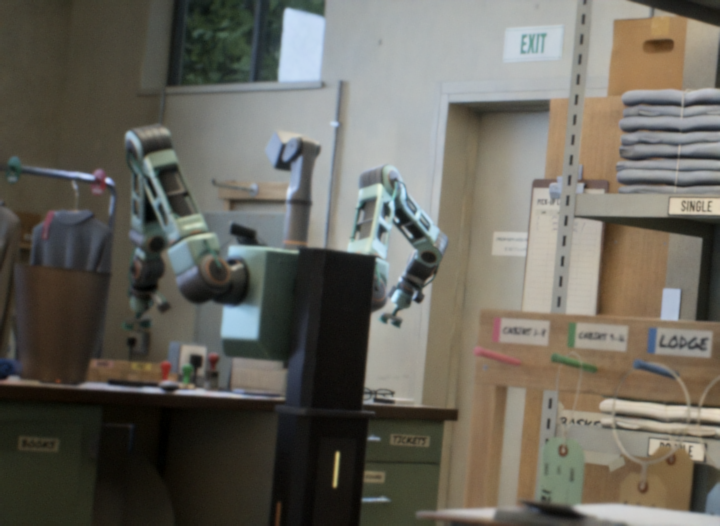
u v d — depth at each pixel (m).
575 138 3.855
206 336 8.715
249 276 4.962
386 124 8.189
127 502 5.818
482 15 7.893
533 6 7.722
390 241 8.116
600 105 4.563
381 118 8.211
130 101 9.299
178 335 8.930
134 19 9.332
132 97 9.292
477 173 8.056
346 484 4.975
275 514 4.905
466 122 8.035
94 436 5.109
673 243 4.303
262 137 8.678
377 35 8.269
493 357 2.176
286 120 8.587
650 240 4.437
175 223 4.911
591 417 4.500
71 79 9.610
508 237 7.918
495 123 8.016
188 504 5.812
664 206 3.704
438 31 8.042
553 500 2.112
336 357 4.960
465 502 2.243
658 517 1.687
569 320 2.167
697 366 2.052
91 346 5.406
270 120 8.654
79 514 5.089
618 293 4.483
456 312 8.010
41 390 4.963
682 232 4.134
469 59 7.918
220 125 8.867
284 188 8.496
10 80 9.423
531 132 7.887
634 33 4.676
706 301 4.204
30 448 4.974
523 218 7.876
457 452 7.996
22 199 9.493
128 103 9.307
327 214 8.336
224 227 8.700
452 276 8.009
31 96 9.508
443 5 8.037
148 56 9.271
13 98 9.438
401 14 8.188
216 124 8.885
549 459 2.119
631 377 2.106
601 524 1.485
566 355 2.166
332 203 8.357
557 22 7.636
